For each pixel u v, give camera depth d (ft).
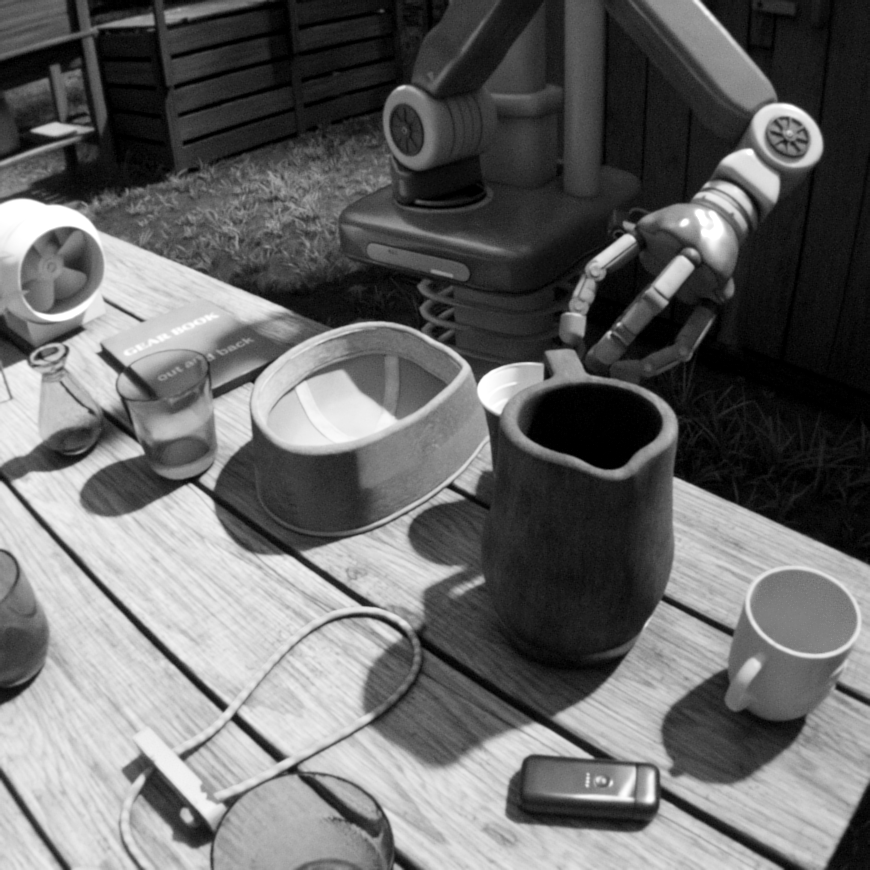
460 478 2.339
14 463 2.501
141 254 3.916
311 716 1.692
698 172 6.298
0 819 1.449
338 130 14.541
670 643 1.802
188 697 1.736
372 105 15.781
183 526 2.221
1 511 2.298
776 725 1.585
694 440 6.131
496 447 2.081
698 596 1.910
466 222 3.284
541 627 1.650
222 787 1.543
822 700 1.506
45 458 2.517
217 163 13.629
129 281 3.646
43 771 1.558
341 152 13.219
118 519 2.254
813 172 5.638
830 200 5.606
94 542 2.175
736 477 5.986
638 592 1.584
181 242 10.558
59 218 3.015
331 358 2.568
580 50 3.115
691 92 2.246
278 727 1.669
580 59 3.138
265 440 2.118
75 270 3.405
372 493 2.128
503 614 1.732
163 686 1.762
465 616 1.914
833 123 5.290
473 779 1.548
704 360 7.399
